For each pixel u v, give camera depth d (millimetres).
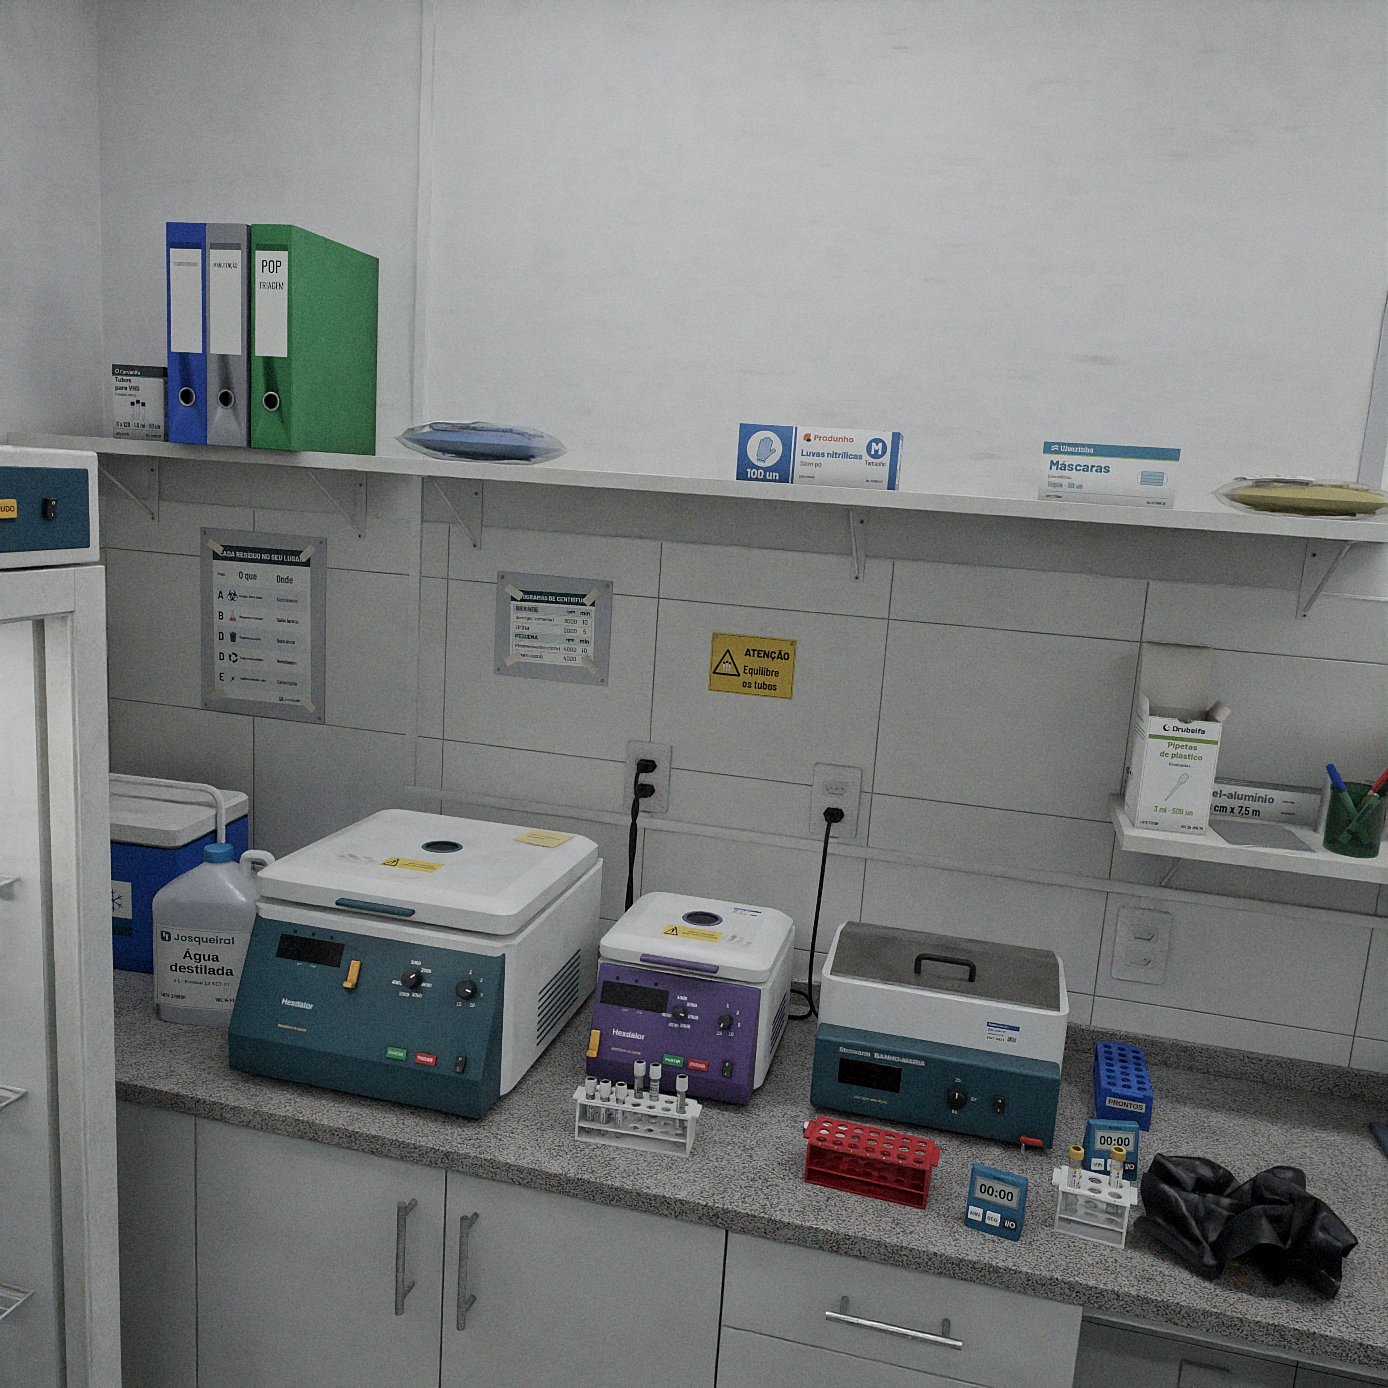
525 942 1744
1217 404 1840
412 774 2264
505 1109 1731
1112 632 1927
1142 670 1828
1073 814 1987
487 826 2061
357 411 2110
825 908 2116
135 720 2408
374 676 2262
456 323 2117
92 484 1406
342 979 1734
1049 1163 1684
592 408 2081
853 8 1879
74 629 1399
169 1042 1859
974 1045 1744
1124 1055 1907
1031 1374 1498
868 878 2089
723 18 1929
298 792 2341
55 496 1350
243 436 1935
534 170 2041
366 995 1721
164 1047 1843
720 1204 1539
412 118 2079
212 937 1888
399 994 1710
